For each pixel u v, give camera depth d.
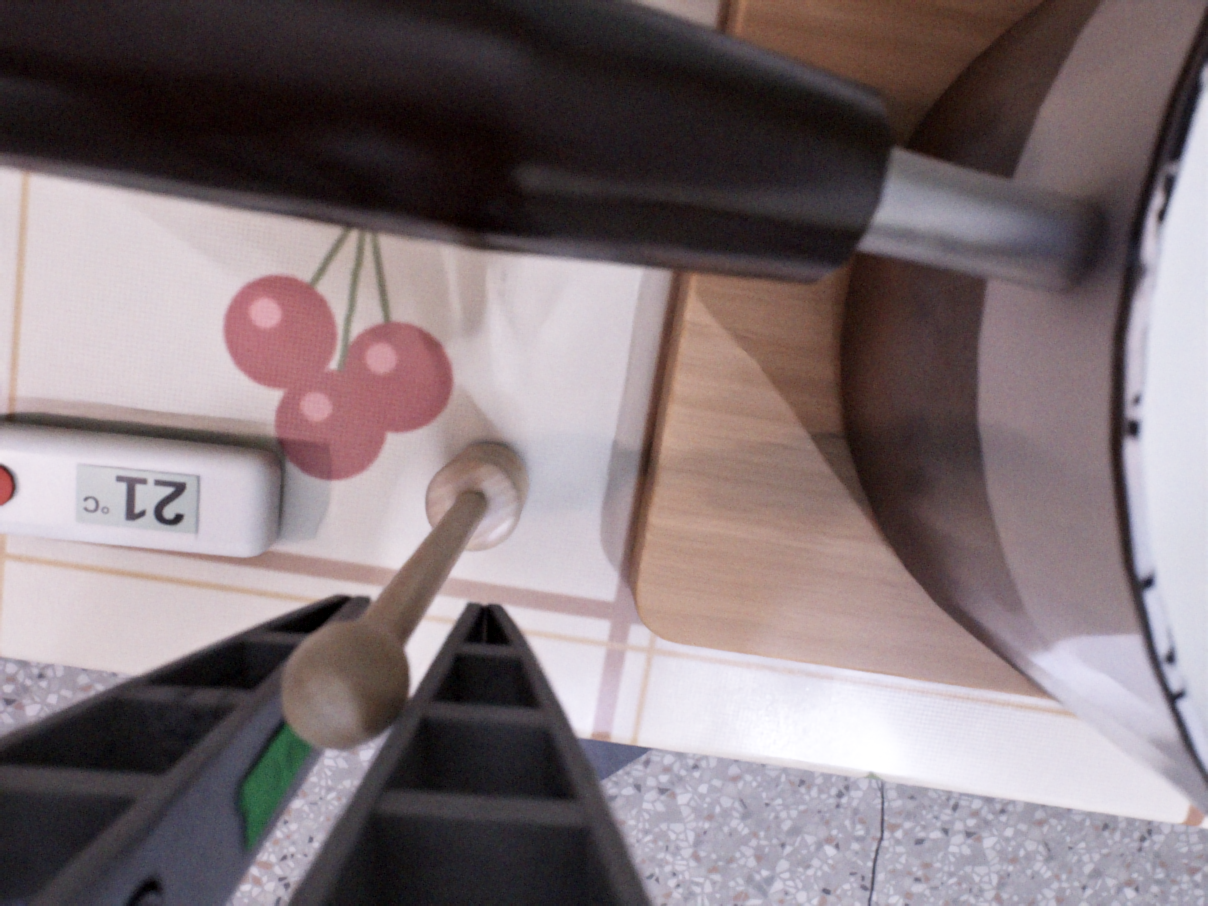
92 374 0.170
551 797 0.066
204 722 0.069
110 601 0.177
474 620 0.091
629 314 0.171
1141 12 0.079
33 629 0.177
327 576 0.178
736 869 1.014
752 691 0.184
